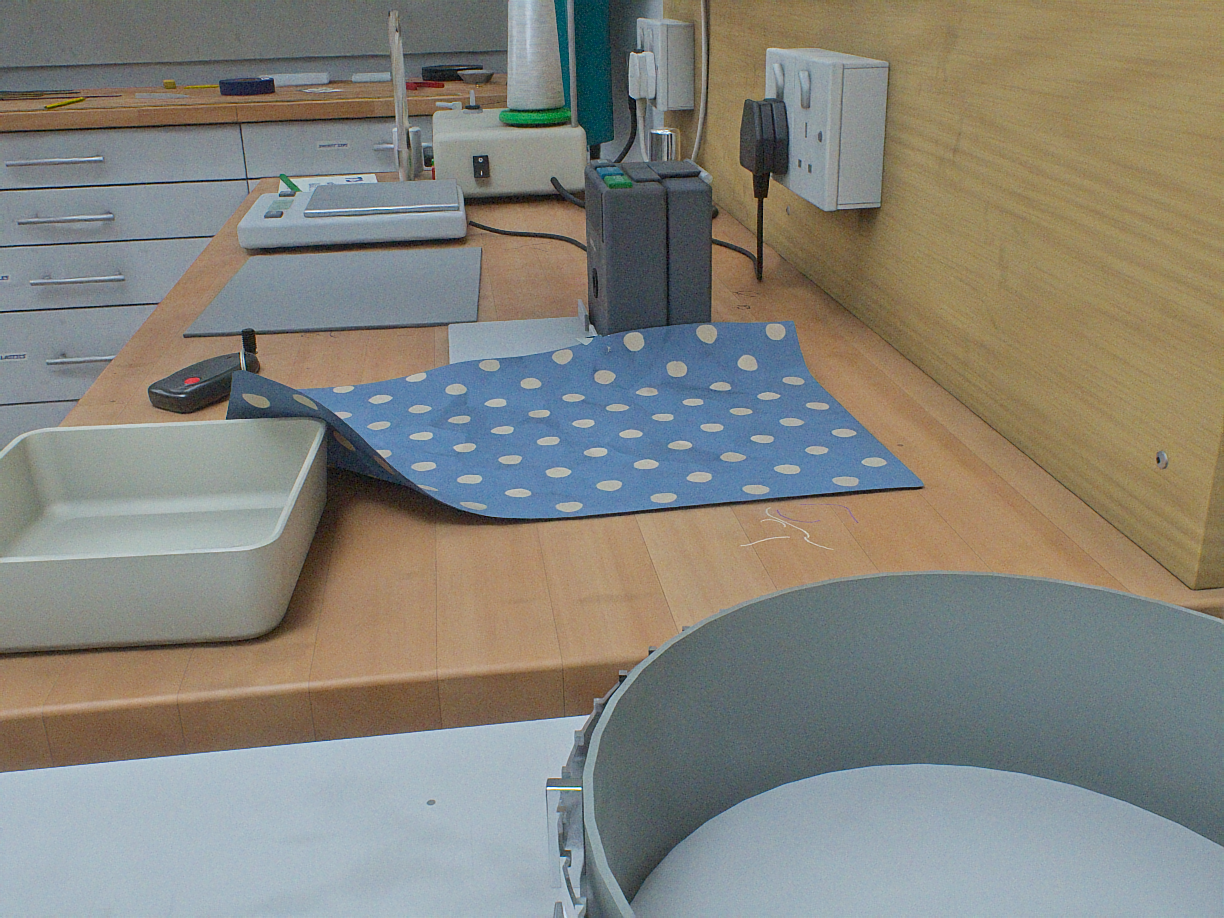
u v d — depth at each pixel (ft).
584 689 1.362
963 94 1.994
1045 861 1.029
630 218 2.178
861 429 1.977
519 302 2.800
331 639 1.401
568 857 0.766
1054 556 1.552
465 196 3.924
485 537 1.644
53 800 1.138
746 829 1.076
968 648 1.106
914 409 2.071
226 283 3.042
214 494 1.736
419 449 1.941
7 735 1.286
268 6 8.588
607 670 1.357
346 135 7.467
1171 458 1.480
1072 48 1.641
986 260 1.954
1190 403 1.433
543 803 1.117
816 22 2.736
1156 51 1.450
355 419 2.079
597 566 1.556
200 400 2.145
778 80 2.617
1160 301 1.479
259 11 8.592
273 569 1.366
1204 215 1.381
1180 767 1.053
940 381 2.177
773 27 3.088
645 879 1.021
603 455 1.894
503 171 3.905
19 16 8.398
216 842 1.077
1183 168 1.414
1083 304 1.661
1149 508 1.536
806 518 1.675
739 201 3.584
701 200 2.183
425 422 2.057
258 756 1.194
